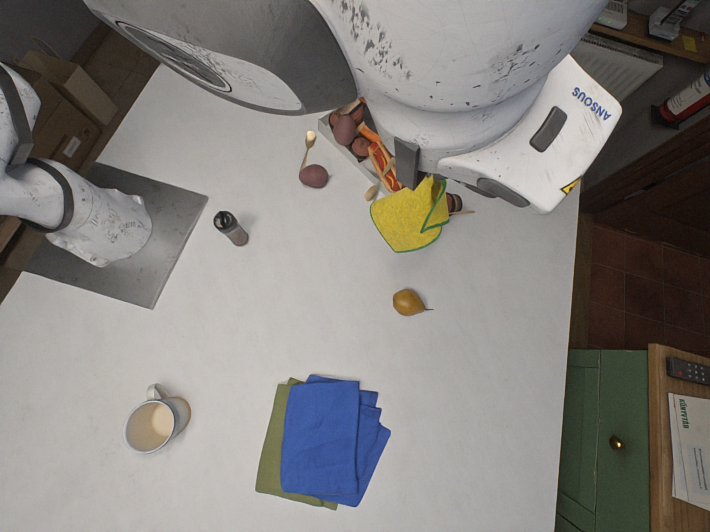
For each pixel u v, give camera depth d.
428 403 0.686
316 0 0.074
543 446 0.684
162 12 0.080
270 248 0.754
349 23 0.078
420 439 0.664
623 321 1.737
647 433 0.743
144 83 1.883
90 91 1.626
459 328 0.742
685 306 1.802
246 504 0.601
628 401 0.811
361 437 0.641
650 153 1.458
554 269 0.812
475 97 0.092
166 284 0.706
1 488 0.572
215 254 0.736
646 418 0.755
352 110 0.761
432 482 0.643
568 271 0.814
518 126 0.147
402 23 0.068
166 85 0.859
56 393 0.624
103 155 0.781
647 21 1.202
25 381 0.624
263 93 0.110
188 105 0.848
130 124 0.814
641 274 1.835
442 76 0.082
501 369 0.724
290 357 0.686
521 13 0.061
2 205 0.435
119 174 0.755
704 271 1.883
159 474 0.602
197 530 0.582
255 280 0.728
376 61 0.087
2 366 0.628
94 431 0.611
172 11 0.079
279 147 0.837
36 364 0.635
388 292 0.751
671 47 1.183
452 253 0.797
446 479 0.647
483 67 0.077
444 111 0.104
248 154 0.822
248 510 0.599
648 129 1.529
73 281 0.674
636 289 1.803
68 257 0.688
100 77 1.865
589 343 1.681
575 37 0.080
